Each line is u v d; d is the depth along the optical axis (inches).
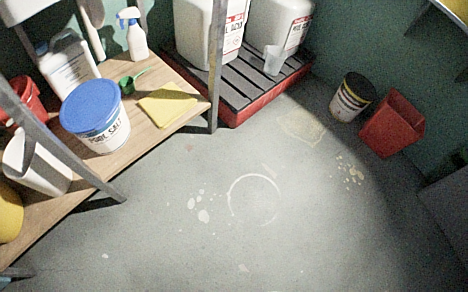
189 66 36.27
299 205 31.51
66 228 24.15
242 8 29.03
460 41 18.54
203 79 34.87
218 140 35.86
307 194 32.63
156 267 24.22
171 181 31.08
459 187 24.22
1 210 12.47
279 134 38.09
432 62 25.15
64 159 14.38
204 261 25.66
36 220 16.74
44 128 11.49
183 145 34.53
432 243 28.79
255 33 38.63
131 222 26.89
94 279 21.36
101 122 17.53
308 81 47.31
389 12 26.53
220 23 18.14
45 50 17.32
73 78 22.11
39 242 21.65
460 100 23.47
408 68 29.89
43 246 21.55
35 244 21.24
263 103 39.05
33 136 10.54
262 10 33.67
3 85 6.89
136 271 23.39
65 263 21.34
